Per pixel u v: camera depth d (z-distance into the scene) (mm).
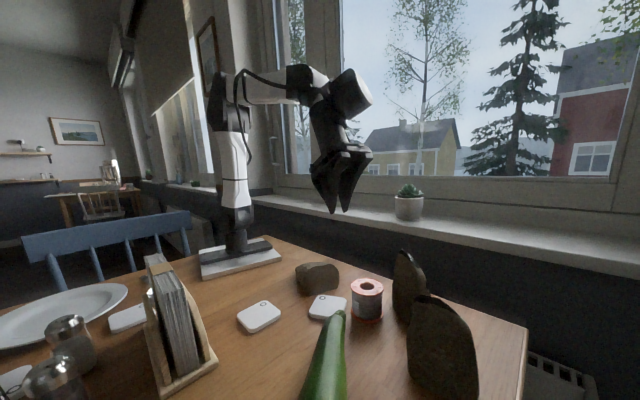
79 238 677
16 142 3104
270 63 1157
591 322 416
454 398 254
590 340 421
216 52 1177
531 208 559
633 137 438
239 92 505
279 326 384
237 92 507
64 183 3490
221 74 499
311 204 960
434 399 258
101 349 348
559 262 409
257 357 323
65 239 653
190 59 1370
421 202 638
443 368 255
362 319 389
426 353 264
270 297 469
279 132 1223
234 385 283
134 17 2105
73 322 291
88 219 2704
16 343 343
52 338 278
